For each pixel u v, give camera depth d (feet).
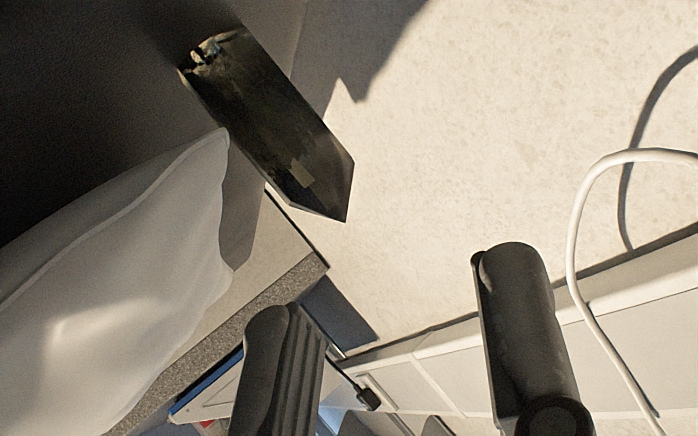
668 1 0.826
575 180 1.279
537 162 1.347
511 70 1.226
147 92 0.823
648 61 0.934
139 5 0.644
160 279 0.824
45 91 0.638
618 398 1.361
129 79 0.758
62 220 0.736
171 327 1.003
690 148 0.969
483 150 1.486
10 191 0.748
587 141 1.176
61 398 0.821
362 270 2.792
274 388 0.355
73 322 0.736
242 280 3.015
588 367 1.391
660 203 1.109
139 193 0.742
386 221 2.229
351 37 1.628
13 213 0.802
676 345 1.067
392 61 1.551
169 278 0.842
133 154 0.956
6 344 0.687
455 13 1.247
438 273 2.155
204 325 2.906
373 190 2.149
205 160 0.779
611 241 1.302
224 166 0.802
